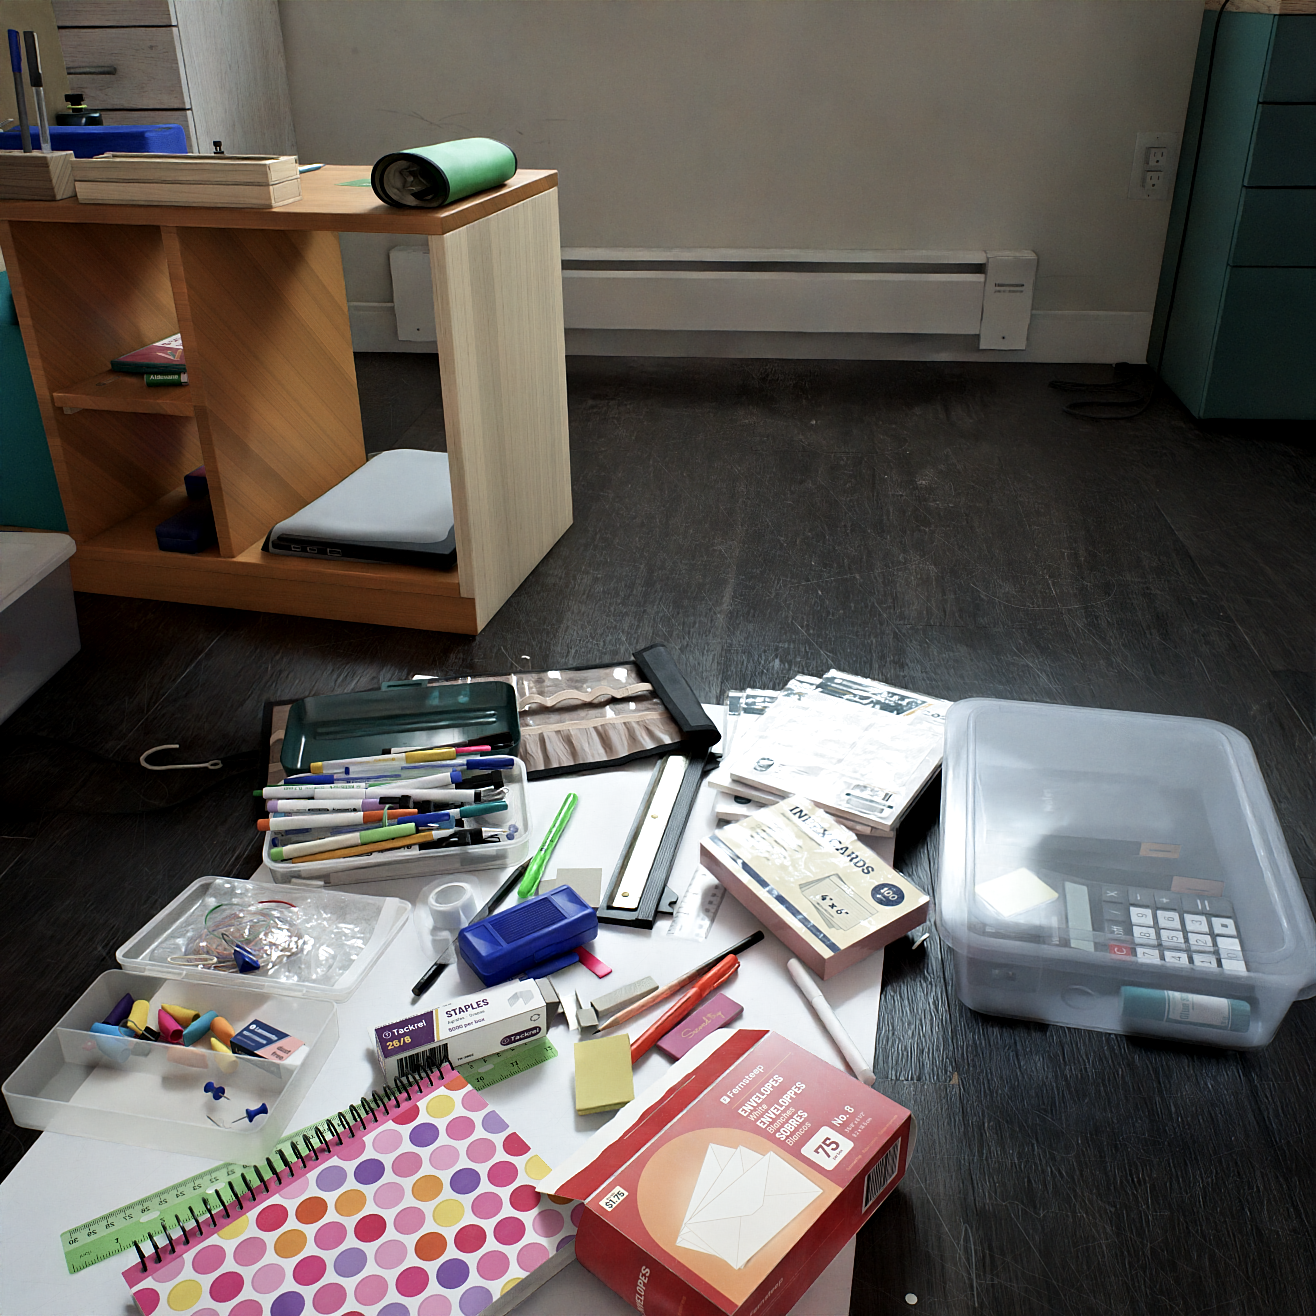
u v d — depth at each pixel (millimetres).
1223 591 1511
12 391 1476
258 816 1117
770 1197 692
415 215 1229
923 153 2294
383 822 1029
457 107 2341
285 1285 683
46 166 1323
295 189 1313
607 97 2307
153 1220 747
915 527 1700
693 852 1059
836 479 1869
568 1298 700
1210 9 2099
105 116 1978
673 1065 813
